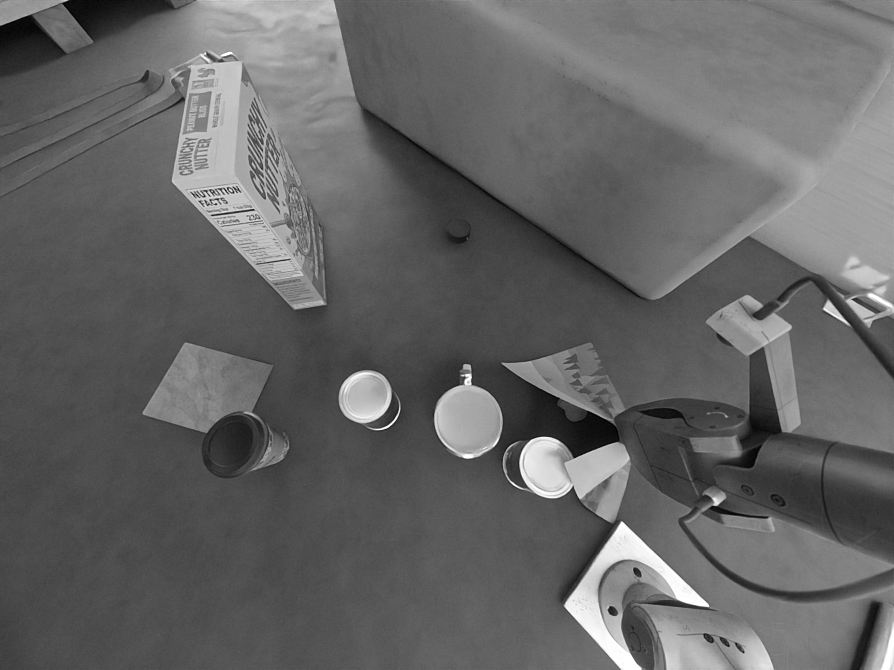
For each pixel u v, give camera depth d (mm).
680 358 581
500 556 461
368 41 640
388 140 788
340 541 466
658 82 392
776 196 370
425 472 503
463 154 673
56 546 459
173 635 423
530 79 471
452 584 448
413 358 574
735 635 322
